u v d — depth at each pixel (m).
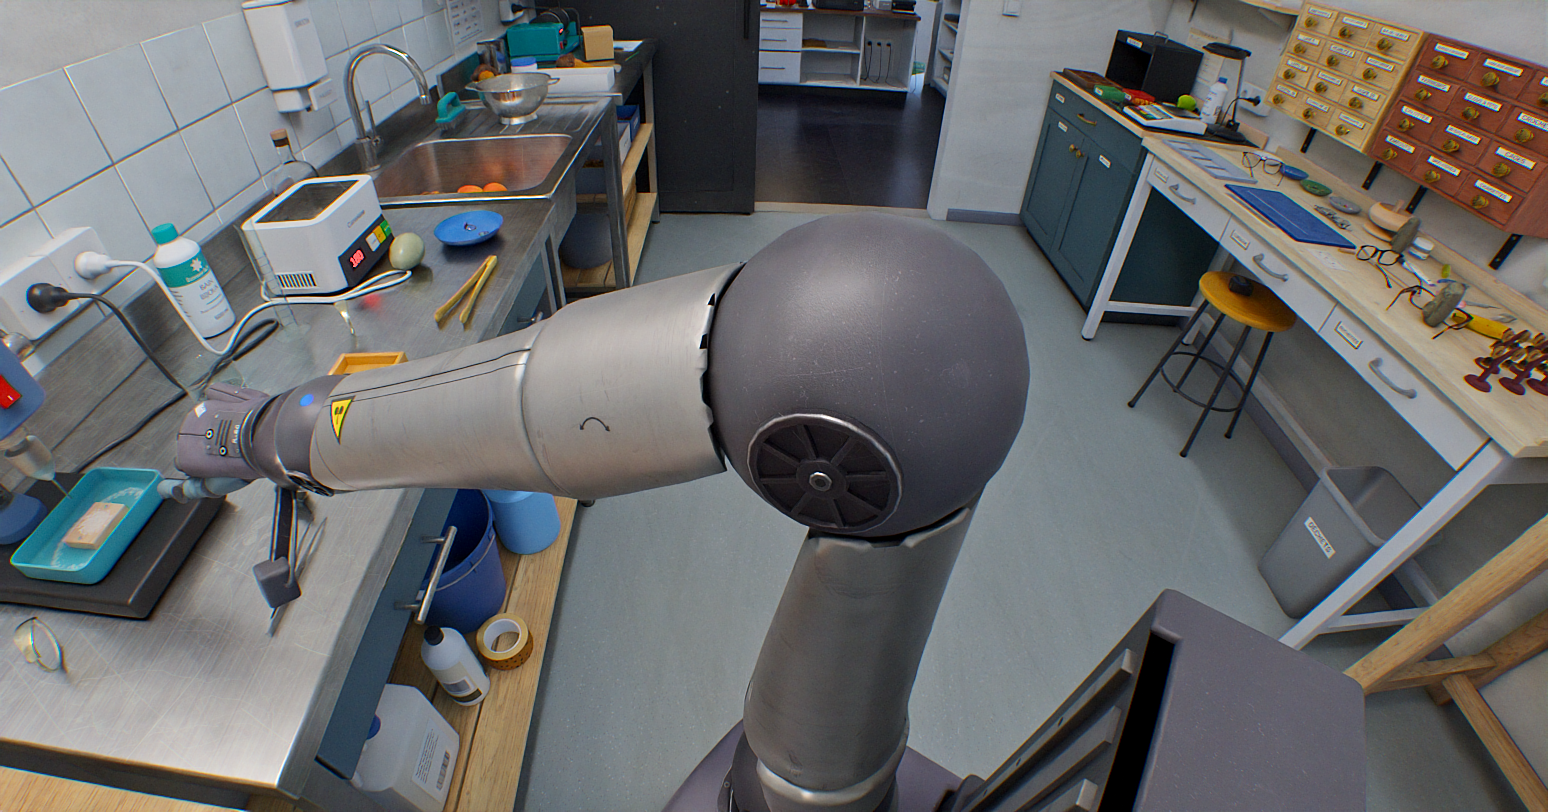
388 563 0.640
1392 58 1.348
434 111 1.792
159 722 0.460
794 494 0.174
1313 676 0.210
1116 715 0.215
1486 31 1.214
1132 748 0.312
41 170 0.670
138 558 0.547
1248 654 0.219
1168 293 2.505
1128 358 2.431
